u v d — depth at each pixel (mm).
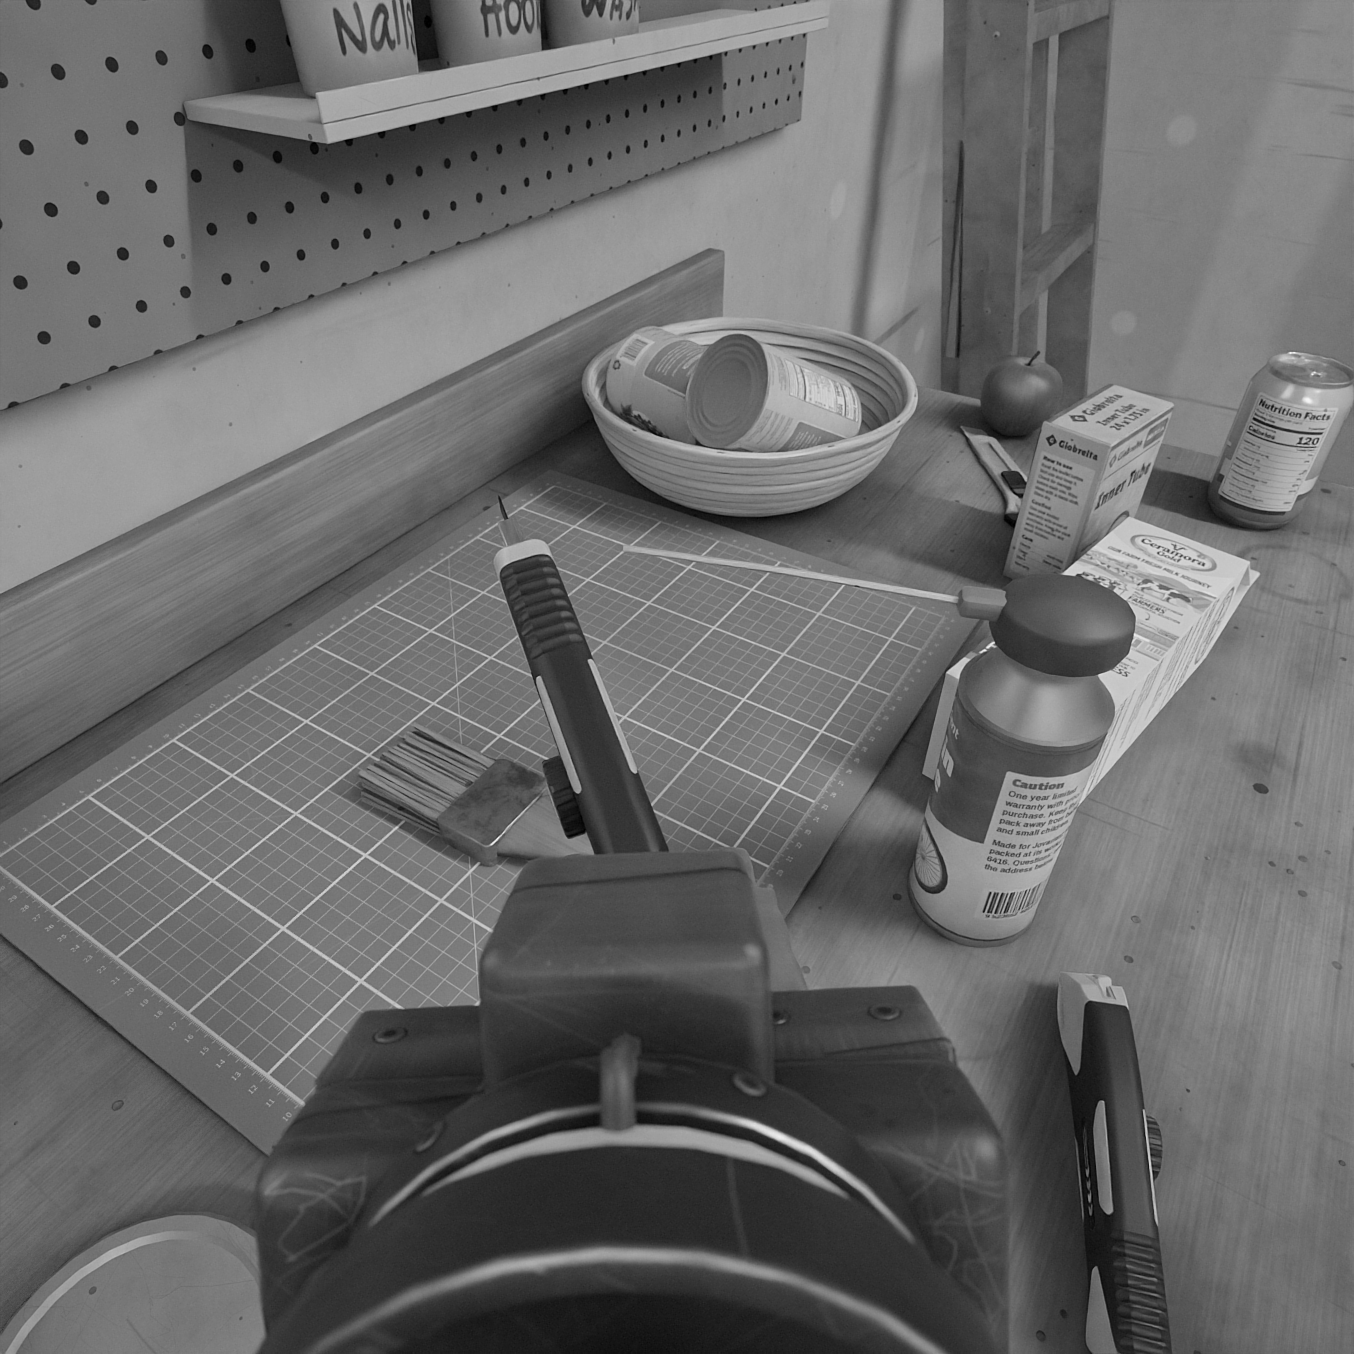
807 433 644
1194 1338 316
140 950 423
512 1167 75
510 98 508
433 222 620
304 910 440
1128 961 425
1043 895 453
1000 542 694
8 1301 322
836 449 635
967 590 350
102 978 413
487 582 645
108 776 505
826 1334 71
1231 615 590
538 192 692
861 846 475
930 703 558
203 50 463
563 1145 83
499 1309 70
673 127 802
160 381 526
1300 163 1446
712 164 911
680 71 784
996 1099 377
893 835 481
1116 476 594
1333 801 500
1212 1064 389
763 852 467
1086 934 436
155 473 542
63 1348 305
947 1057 119
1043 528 620
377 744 524
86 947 424
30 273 433
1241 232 1532
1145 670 470
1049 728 350
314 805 490
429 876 455
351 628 605
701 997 101
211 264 503
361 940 428
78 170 435
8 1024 400
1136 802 499
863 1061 116
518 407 755
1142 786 508
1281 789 506
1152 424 595
